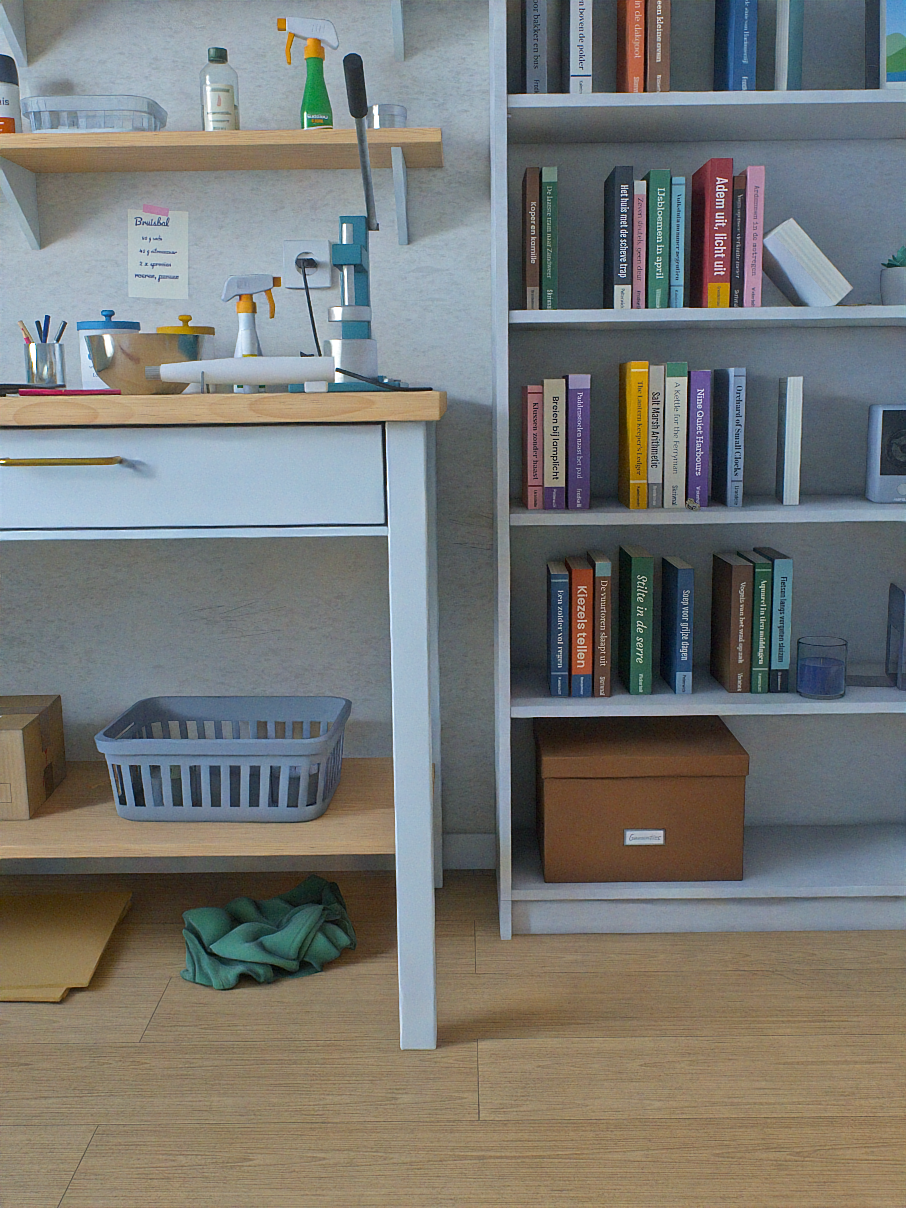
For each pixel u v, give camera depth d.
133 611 2.217
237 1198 1.373
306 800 1.868
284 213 2.094
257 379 1.574
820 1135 1.474
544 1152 1.448
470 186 2.085
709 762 1.972
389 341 2.131
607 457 2.147
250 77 2.055
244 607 2.215
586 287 2.095
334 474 1.536
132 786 1.874
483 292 2.116
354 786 2.051
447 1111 1.533
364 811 1.929
